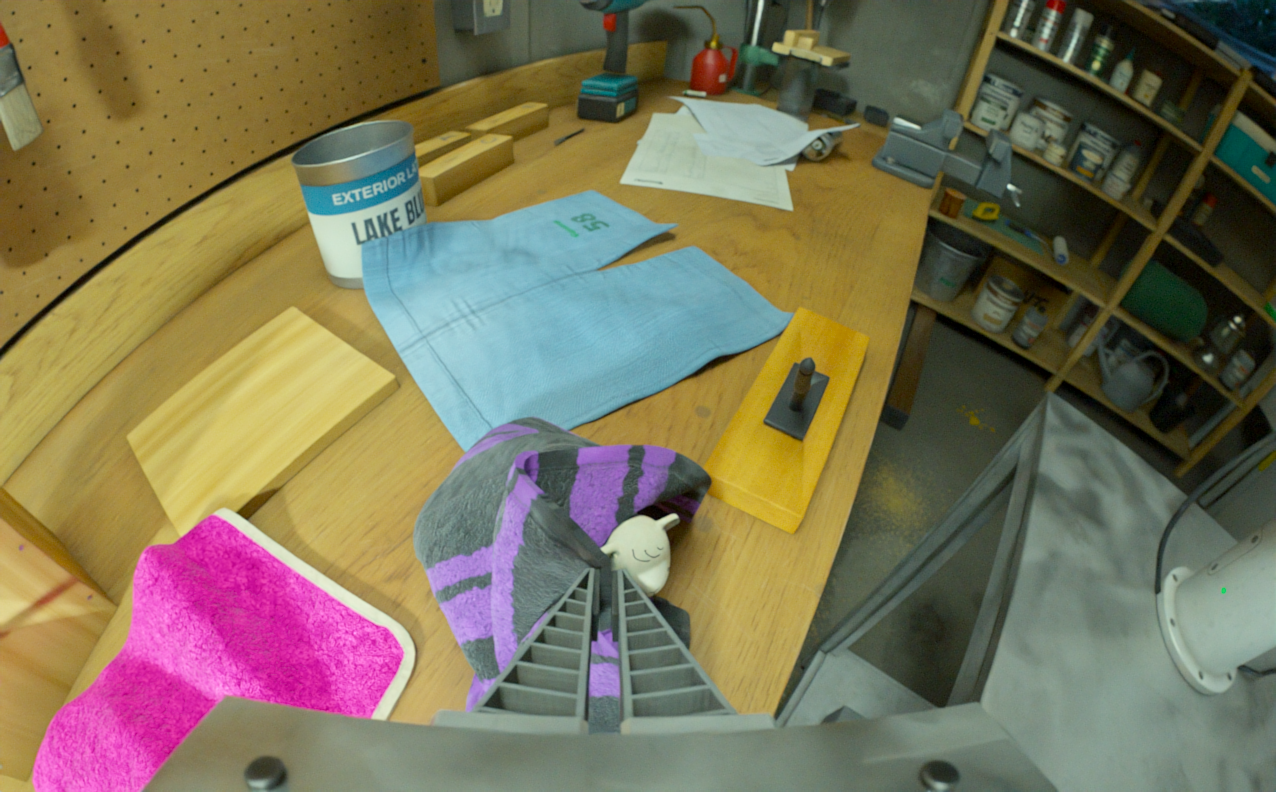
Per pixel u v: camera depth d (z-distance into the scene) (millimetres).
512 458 244
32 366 246
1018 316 1996
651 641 136
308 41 339
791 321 392
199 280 386
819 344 379
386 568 263
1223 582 266
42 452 270
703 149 656
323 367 330
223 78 288
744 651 259
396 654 233
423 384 338
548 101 726
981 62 1178
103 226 260
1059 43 1198
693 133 696
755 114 770
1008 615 315
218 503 258
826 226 549
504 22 515
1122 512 384
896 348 422
